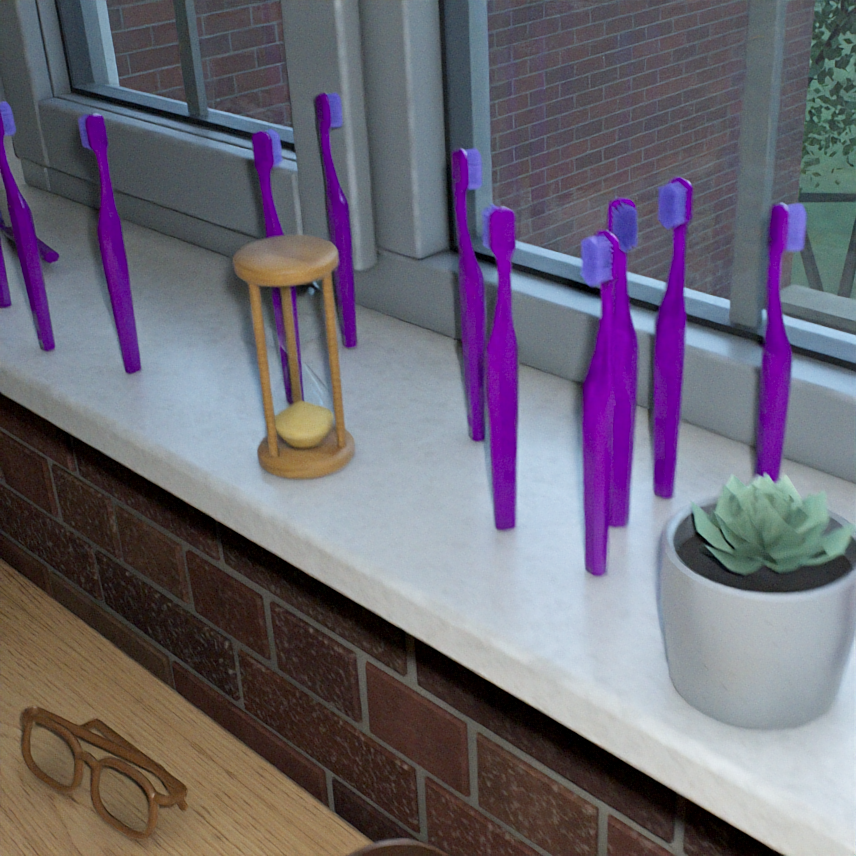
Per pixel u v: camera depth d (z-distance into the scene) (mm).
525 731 861
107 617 1325
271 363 870
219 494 731
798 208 575
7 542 1462
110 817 761
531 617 602
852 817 482
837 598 494
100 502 1235
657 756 535
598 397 581
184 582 1167
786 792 496
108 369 875
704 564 535
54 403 851
